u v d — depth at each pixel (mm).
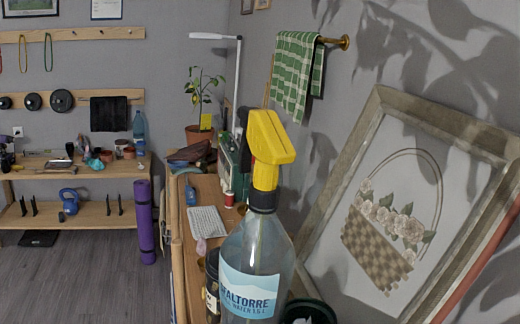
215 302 515
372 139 594
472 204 374
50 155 2223
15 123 2156
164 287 2006
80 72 2162
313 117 953
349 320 503
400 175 507
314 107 944
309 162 989
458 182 403
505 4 346
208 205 963
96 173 2045
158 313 1796
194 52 2319
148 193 2007
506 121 362
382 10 605
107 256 2209
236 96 1881
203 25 2259
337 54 798
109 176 2067
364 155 603
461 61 428
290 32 920
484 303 387
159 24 2181
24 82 2069
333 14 804
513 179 312
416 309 386
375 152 579
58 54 2069
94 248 2269
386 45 604
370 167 580
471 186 382
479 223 343
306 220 675
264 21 1414
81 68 2153
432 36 481
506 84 358
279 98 1010
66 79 2152
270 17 1327
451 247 375
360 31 690
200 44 2307
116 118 2254
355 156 608
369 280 496
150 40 2209
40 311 1637
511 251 353
